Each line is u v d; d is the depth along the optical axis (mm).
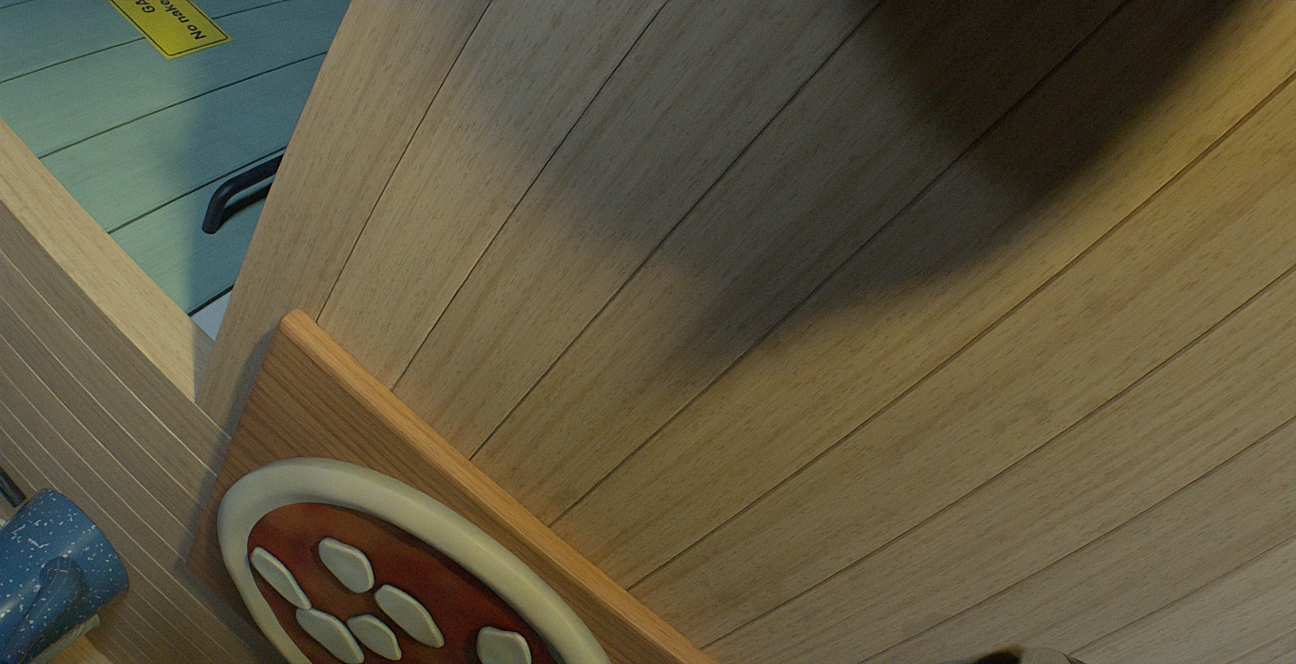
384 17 254
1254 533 232
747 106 228
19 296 437
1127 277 211
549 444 322
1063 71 192
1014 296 227
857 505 284
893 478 273
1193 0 171
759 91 225
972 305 233
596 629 350
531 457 330
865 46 208
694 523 316
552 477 331
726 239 251
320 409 343
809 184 233
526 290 288
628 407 298
